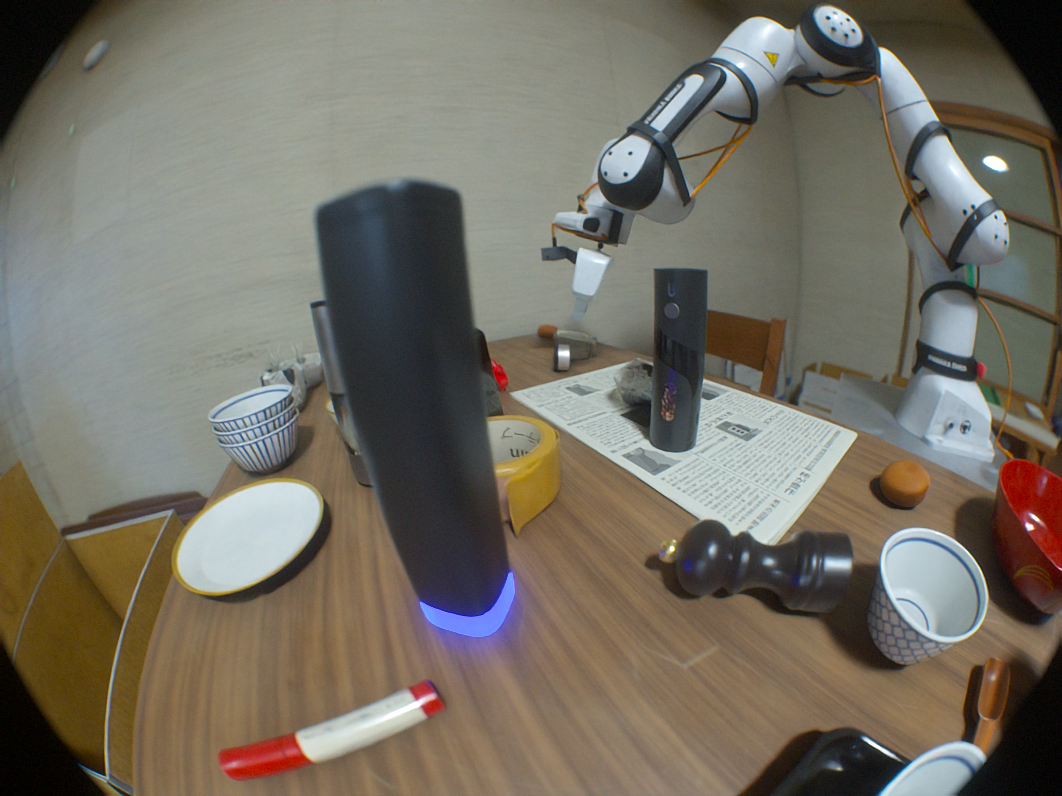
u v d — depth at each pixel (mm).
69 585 142
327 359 285
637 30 830
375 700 133
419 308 115
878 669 91
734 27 986
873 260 1216
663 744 104
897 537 125
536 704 136
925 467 229
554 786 91
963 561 83
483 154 803
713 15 918
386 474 141
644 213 457
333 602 197
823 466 281
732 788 70
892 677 80
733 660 139
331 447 422
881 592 104
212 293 606
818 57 218
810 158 1331
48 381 335
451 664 160
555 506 294
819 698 96
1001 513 86
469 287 143
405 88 654
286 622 173
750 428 377
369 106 635
